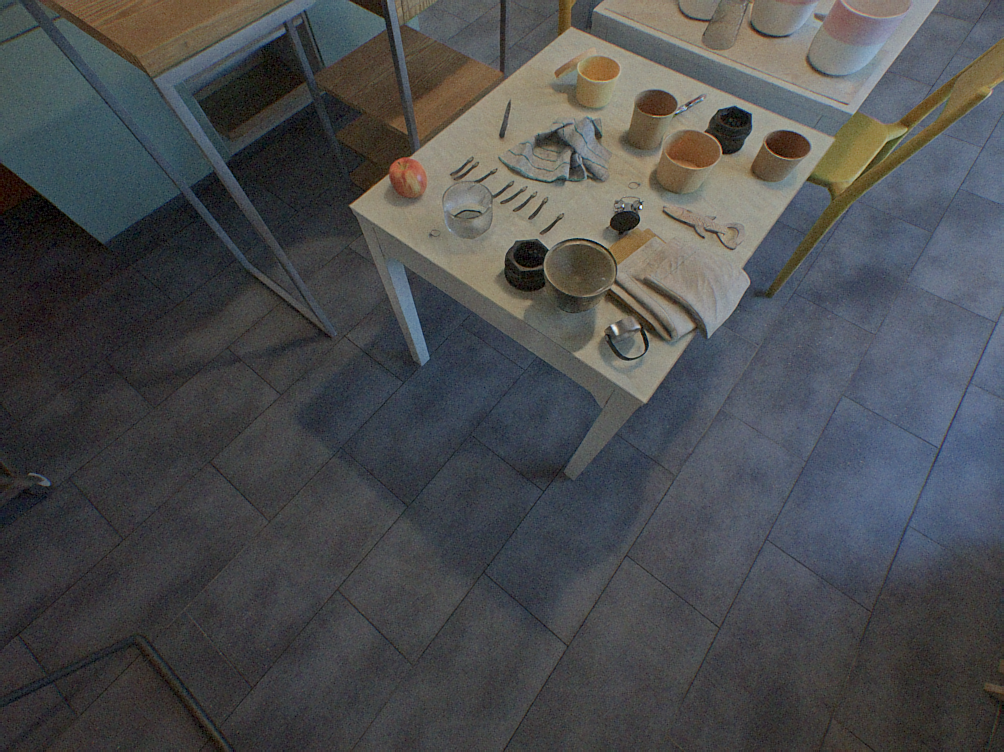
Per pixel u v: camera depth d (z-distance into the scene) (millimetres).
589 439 1060
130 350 1644
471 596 1300
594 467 1454
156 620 1282
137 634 1251
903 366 1597
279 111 2027
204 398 1563
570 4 1469
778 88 1091
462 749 1155
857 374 1585
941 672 1225
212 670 1231
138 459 1475
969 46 2331
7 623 1287
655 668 1224
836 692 1205
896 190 1942
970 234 1838
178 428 1518
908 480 1432
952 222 1865
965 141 2055
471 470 1452
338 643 1253
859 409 1531
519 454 1473
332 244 1844
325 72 1559
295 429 1514
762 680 1214
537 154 989
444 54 1598
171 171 1351
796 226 1867
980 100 1037
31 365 1621
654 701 1194
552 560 1338
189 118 874
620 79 1103
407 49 1611
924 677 1220
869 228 1858
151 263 1808
